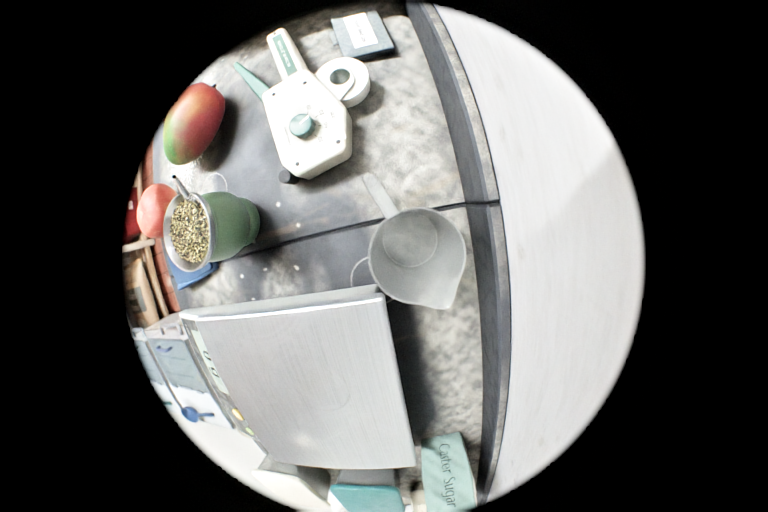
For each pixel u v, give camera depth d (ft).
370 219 0.959
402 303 1.028
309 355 0.784
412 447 0.883
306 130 0.715
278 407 0.857
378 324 0.746
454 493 0.780
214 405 2.526
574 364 0.399
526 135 0.448
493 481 1.043
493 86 0.498
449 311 1.028
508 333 0.778
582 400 0.347
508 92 0.443
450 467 0.948
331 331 0.759
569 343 0.425
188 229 0.640
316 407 0.840
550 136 0.362
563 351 0.451
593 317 0.336
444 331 1.049
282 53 0.695
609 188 0.247
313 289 1.032
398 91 0.840
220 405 2.624
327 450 0.909
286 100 0.730
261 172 0.931
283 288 1.038
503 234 0.706
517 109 0.439
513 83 0.404
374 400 0.816
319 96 0.725
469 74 0.601
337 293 0.921
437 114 0.855
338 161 0.863
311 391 0.822
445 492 0.803
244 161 0.921
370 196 0.940
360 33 0.724
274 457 0.966
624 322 0.244
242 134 0.894
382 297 0.737
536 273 0.565
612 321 0.278
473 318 1.031
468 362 1.082
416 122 0.868
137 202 3.586
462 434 1.203
